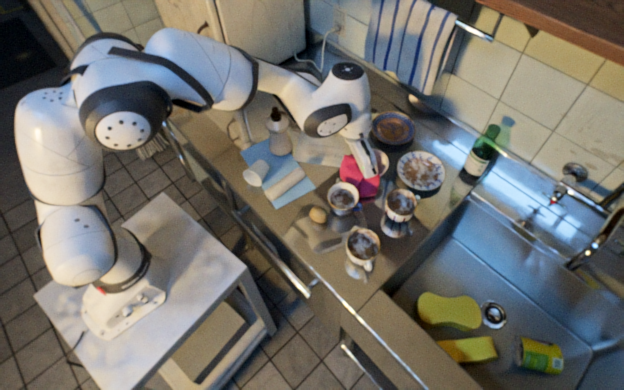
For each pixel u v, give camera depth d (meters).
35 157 0.534
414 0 0.837
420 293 1.135
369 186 1.021
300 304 1.683
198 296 0.953
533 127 0.944
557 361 0.957
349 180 1.027
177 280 0.978
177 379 1.367
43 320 1.635
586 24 0.541
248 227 1.234
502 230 1.053
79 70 0.513
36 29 3.017
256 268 1.786
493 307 1.109
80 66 0.520
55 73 2.675
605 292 0.901
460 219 1.165
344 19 1.250
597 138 0.837
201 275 0.987
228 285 0.971
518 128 0.979
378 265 0.925
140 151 2.115
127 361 0.860
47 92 0.530
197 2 1.073
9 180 2.094
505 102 0.964
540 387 0.983
